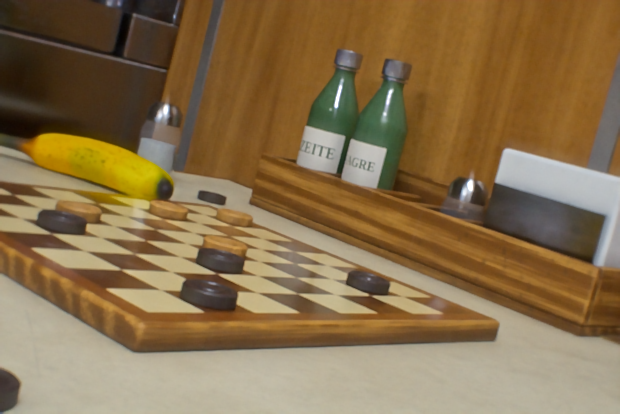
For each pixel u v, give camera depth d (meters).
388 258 0.890
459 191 0.884
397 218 0.887
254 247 0.690
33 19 1.206
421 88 1.039
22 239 0.530
